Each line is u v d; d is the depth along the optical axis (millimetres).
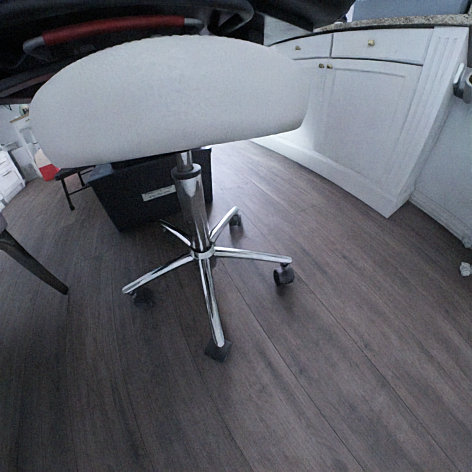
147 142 85
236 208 578
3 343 217
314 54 654
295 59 777
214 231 464
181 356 324
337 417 212
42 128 64
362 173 771
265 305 426
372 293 431
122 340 331
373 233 628
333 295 438
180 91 69
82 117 62
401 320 353
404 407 188
